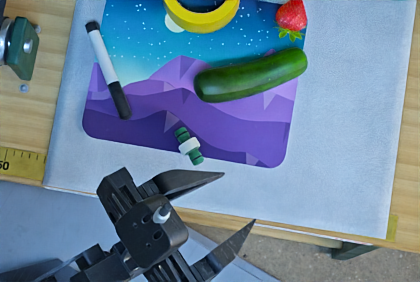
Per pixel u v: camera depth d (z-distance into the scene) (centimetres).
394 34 135.8
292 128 133.8
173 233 83.5
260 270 215.3
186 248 139.2
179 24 134.4
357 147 133.4
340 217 132.1
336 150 133.4
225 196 132.6
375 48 135.5
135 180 132.9
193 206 132.4
